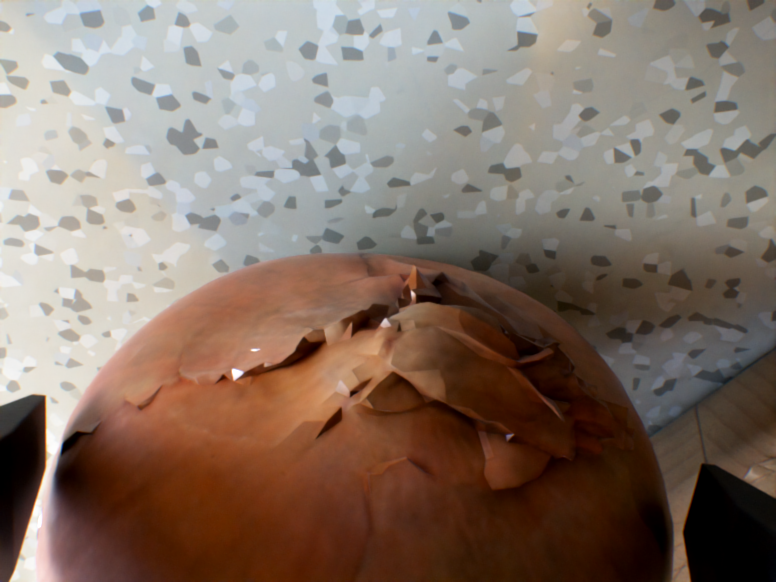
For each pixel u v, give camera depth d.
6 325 0.200
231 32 0.166
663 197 0.181
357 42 0.167
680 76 0.169
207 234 0.187
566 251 0.188
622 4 0.162
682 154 0.176
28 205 0.185
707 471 0.157
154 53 0.168
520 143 0.176
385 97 0.172
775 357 0.195
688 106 0.172
